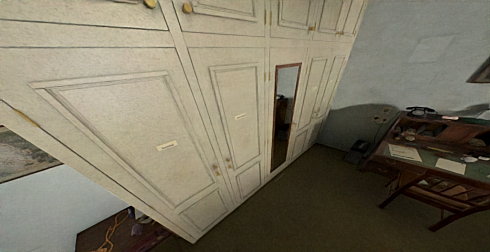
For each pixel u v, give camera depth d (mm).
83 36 379
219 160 1010
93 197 1114
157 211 855
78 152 481
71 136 452
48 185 907
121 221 1199
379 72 1666
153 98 554
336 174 2037
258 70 846
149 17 446
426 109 1481
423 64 1418
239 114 924
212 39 602
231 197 1405
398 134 1602
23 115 370
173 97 599
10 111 358
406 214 1462
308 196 1748
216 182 1093
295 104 1403
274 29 798
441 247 1198
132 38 442
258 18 700
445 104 1461
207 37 585
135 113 537
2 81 333
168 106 605
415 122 1679
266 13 717
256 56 801
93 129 480
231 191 1347
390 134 1748
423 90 1511
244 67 774
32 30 328
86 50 393
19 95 356
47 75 370
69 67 387
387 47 1518
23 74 346
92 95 439
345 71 1883
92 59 408
